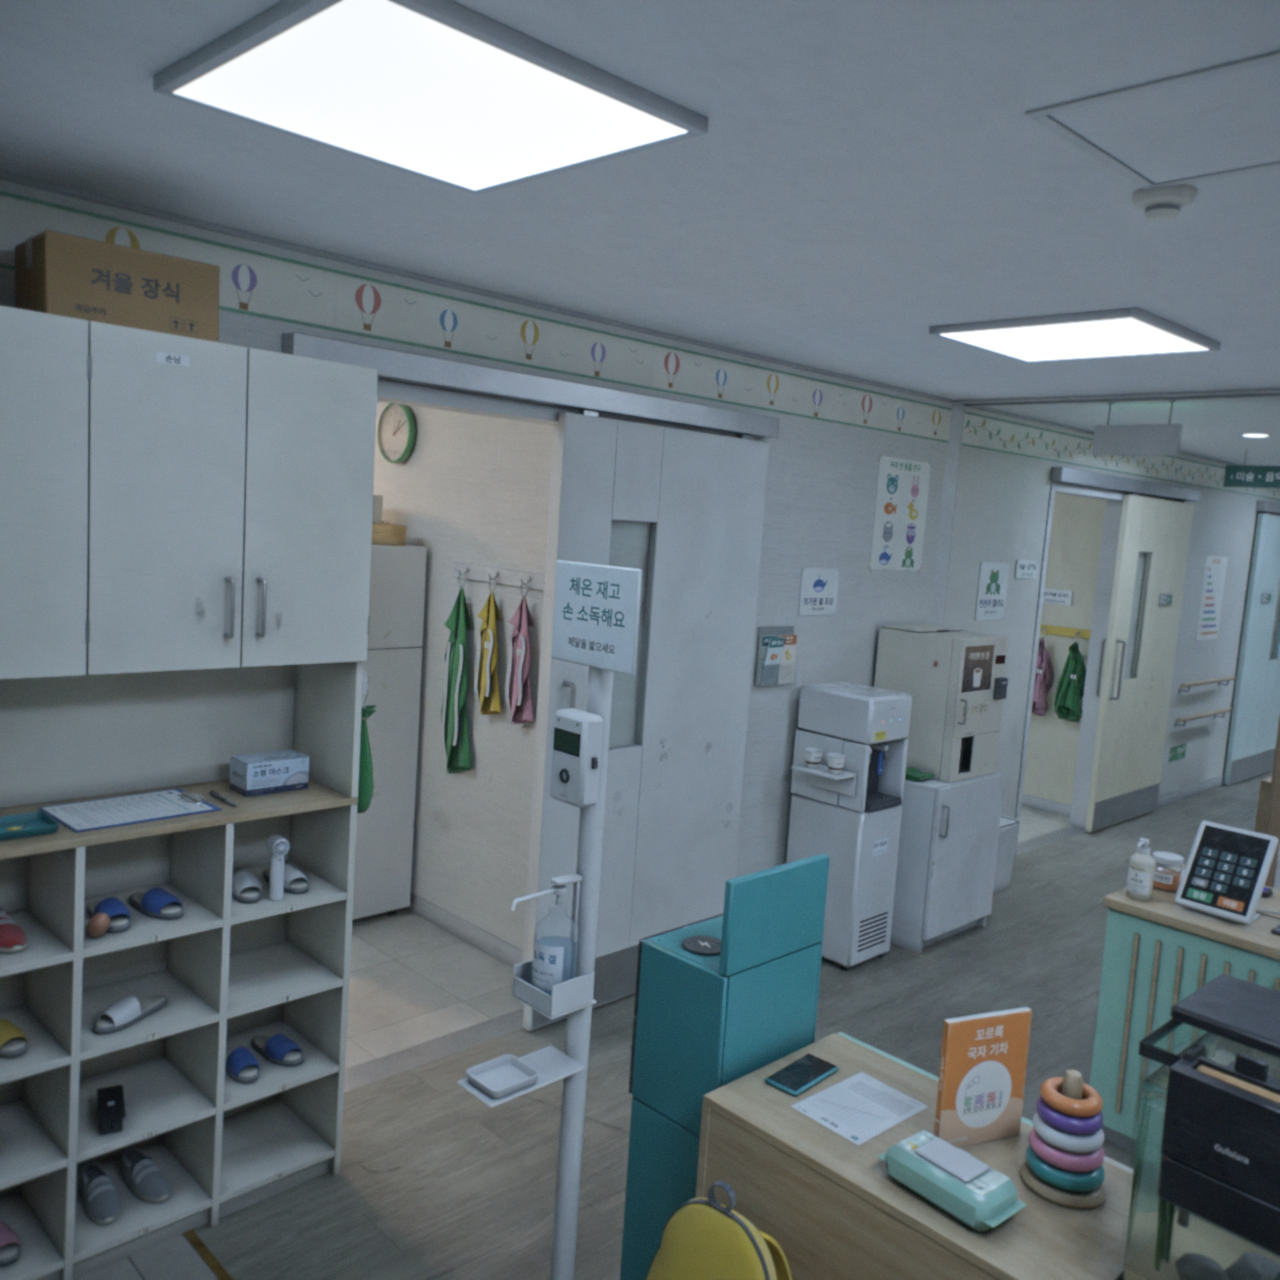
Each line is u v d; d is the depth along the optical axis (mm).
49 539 2224
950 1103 1863
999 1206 1666
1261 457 7211
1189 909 3205
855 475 4729
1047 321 3108
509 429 4201
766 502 4337
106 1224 2573
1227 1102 1380
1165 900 3270
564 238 2588
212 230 2722
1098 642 6848
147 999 2641
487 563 4326
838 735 4418
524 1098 3337
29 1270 2418
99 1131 2533
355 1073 3420
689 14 1408
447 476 4502
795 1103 1987
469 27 1438
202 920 2590
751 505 4199
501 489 4248
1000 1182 1694
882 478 4871
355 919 4648
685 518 3954
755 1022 2095
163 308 2380
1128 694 6958
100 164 2276
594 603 1913
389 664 4512
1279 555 8656
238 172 2251
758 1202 1909
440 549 4554
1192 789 8088
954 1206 1677
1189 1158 1415
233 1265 2562
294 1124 3006
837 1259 1793
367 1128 3131
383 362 3021
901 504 5002
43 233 2231
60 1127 2460
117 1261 2555
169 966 2837
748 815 4505
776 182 2061
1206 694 8072
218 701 2859
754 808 4527
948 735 4716
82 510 2259
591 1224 2779
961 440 5293
